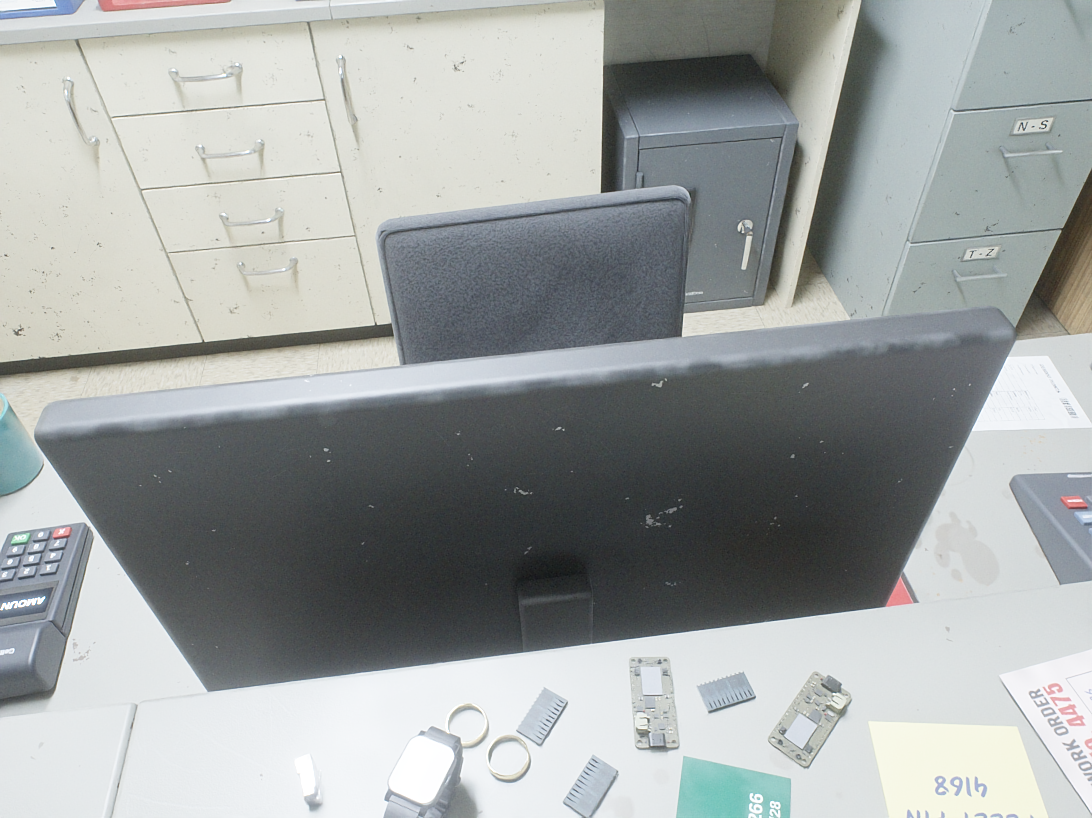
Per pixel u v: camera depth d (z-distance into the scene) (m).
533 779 0.422
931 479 0.541
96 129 1.759
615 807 0.412
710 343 0.455
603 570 0.569
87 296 2.045
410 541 0.520
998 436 0.977
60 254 1.956
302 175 1.897
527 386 0.440
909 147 1.905
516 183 1.970
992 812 0.404
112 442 0.430
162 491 0.461
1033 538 0.875
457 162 1.914
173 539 0.491
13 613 0.804
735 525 0.551
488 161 1.921
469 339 1.197
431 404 0.439
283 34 1.671
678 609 0.618
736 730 0.437
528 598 0.554
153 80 1.703
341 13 1.638
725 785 0.417
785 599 0.627
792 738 0.430
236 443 0.442
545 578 0.566
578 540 0.541
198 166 1.845
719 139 1.975
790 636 0.474
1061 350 1.078
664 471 0.502
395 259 1.103
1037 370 1.051
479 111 1.834
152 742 0.441
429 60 1.743
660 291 1.203
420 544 0.524
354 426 0.443
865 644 0.469
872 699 0.447
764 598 0.622
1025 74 1.680
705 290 2.297
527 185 1.977
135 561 0.501
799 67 2.075
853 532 0.574
